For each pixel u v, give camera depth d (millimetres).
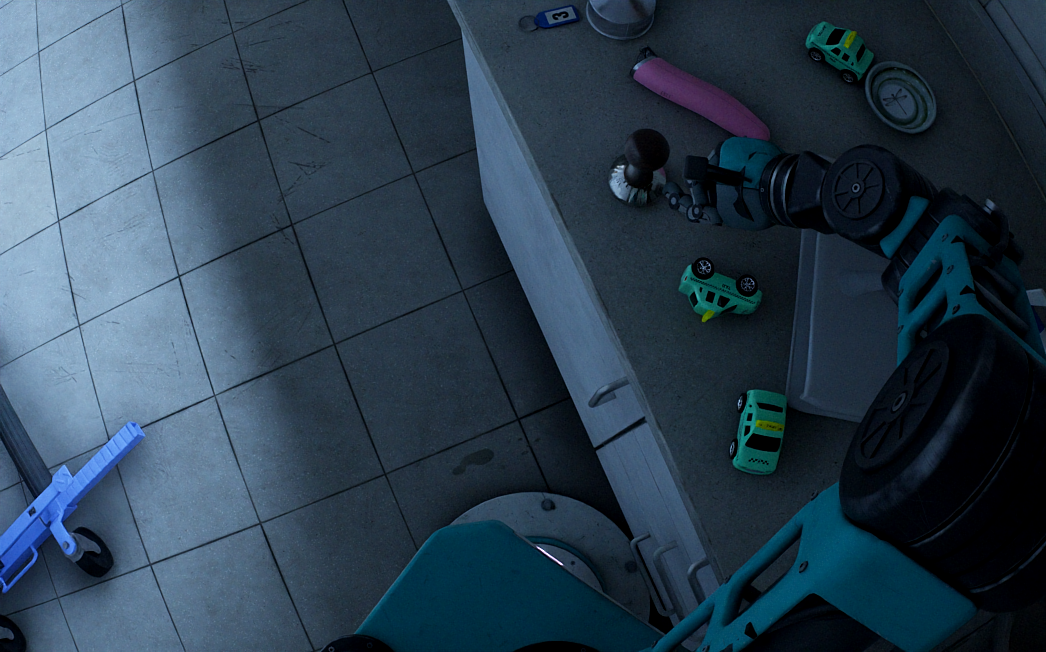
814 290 705
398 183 1739
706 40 822
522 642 674
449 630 676
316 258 1699
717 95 764
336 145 1761
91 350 1647
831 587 281
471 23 823
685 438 723
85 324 1661
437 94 1792
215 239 1709
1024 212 782
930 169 791
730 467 717
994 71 784
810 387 678
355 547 1559
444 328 1665
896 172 469
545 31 821
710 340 745
